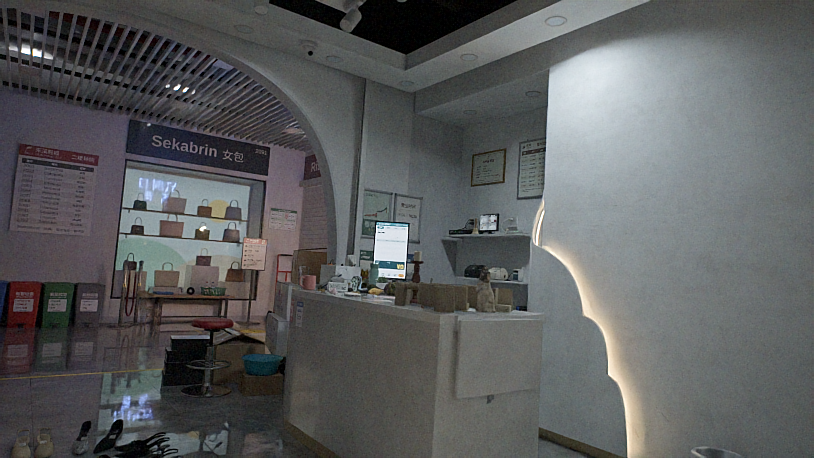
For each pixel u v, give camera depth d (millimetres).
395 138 4879
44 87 7073
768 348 2485
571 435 3229
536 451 2511
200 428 3209
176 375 4207
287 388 3288
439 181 5200
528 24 3336
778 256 2490
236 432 3179
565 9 3120
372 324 2561
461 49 3778
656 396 2889
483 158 5124
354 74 4413
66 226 7162
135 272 7539
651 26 3134
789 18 2552
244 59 4012
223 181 9207
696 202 2820
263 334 7332
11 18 4961
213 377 4322
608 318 3169
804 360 2368
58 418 3226
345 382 2710
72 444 2818
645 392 2941
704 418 2681
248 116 7275
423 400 2192
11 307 6497
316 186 8965
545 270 3514
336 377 2789
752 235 2588
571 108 3545
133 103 7735
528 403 2484
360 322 2651
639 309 3018
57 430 3016
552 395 3370
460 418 2214
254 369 4076
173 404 3679
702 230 2781
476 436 2269
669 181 2951
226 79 5817
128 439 2946
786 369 2419
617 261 3159
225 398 3920
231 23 3595
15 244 6839
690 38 2936
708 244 2749
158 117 7815
